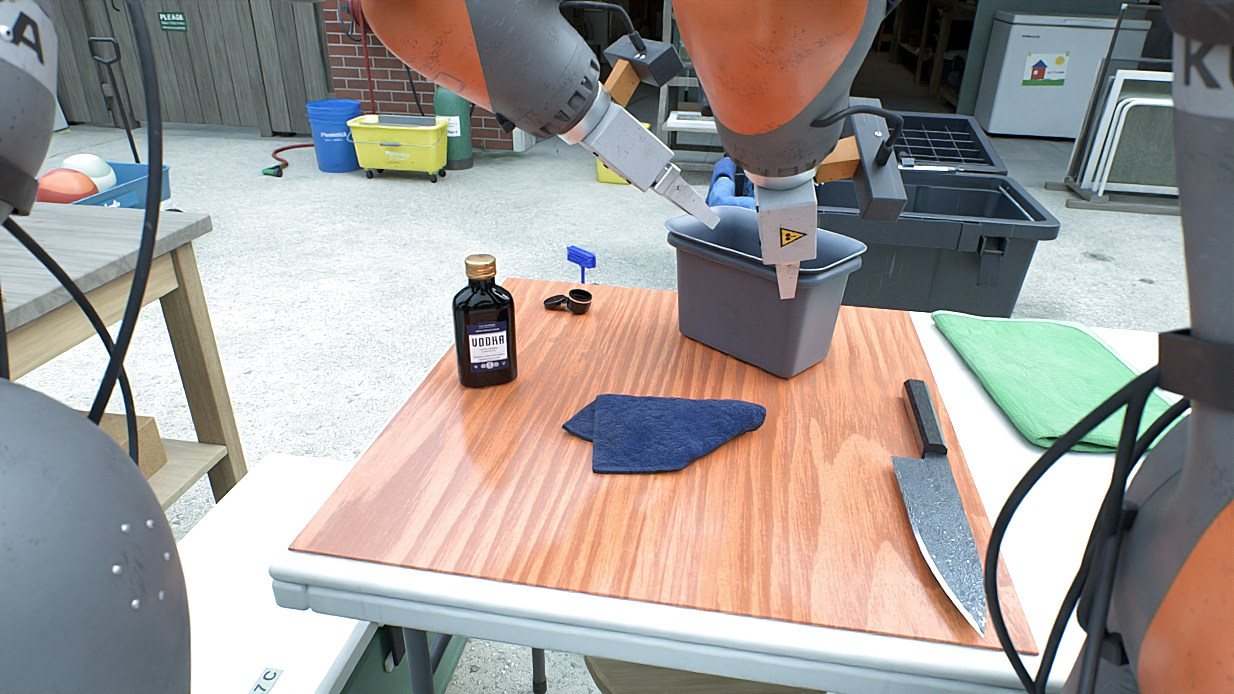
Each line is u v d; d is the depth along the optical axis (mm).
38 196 2824
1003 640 392
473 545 609
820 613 552
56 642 267
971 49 5966
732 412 744
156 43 5097
